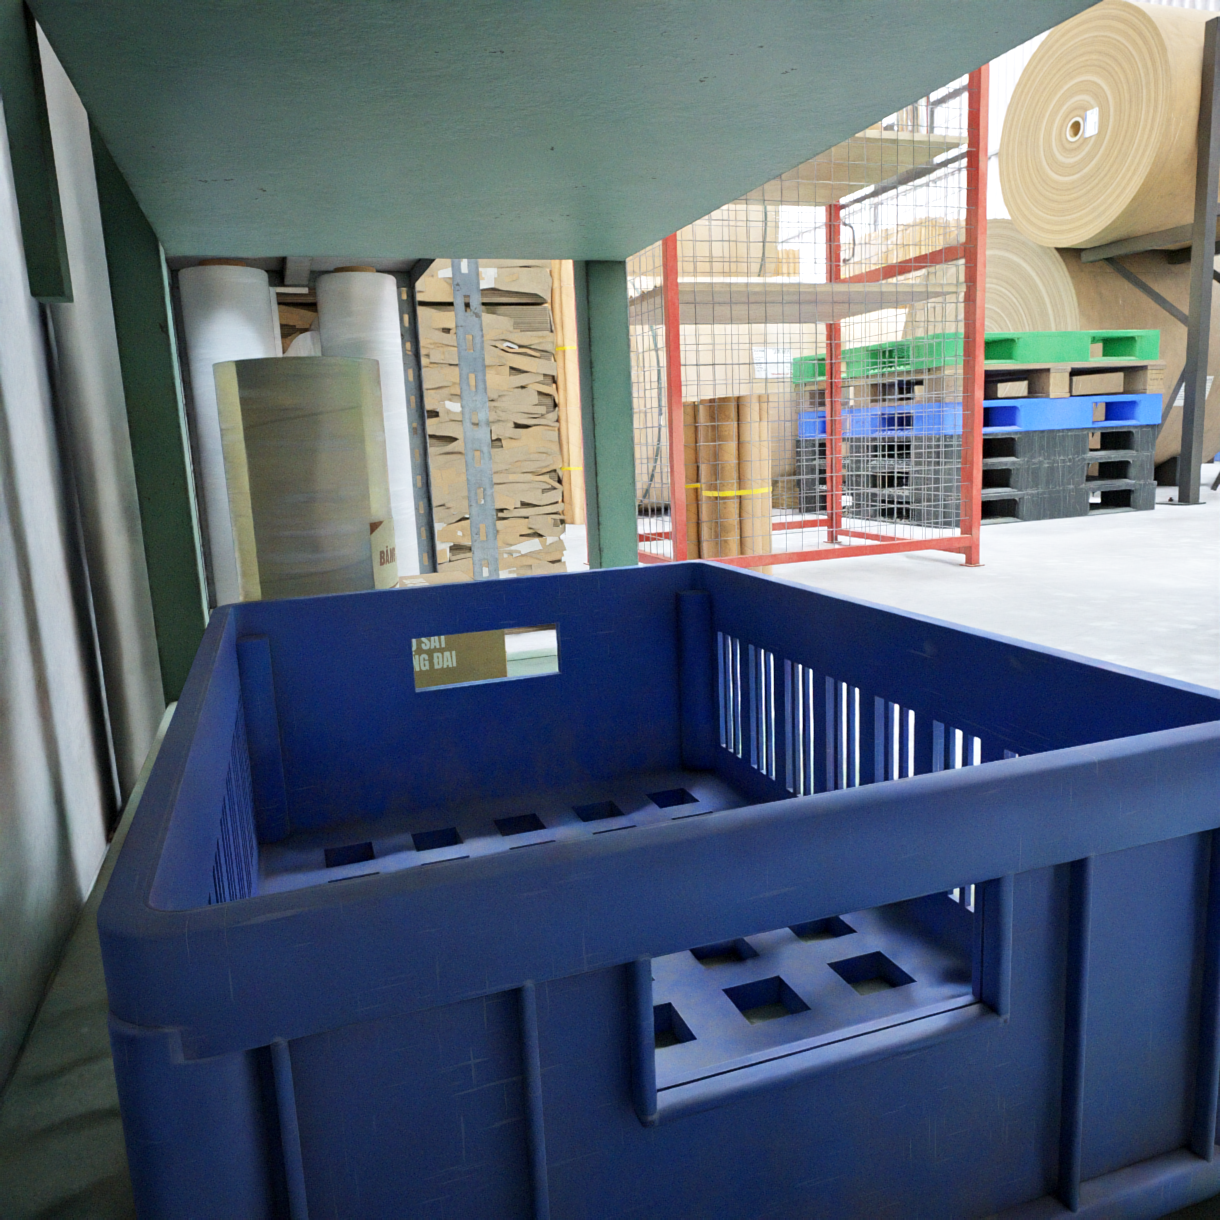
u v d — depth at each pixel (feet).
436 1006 0.627
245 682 1.727
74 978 1.452
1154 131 13.130
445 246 2.918
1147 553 9.435
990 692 1.218
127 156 1.896
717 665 2.003
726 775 2.015
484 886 0.621
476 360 4.212
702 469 9.258
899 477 15.440
